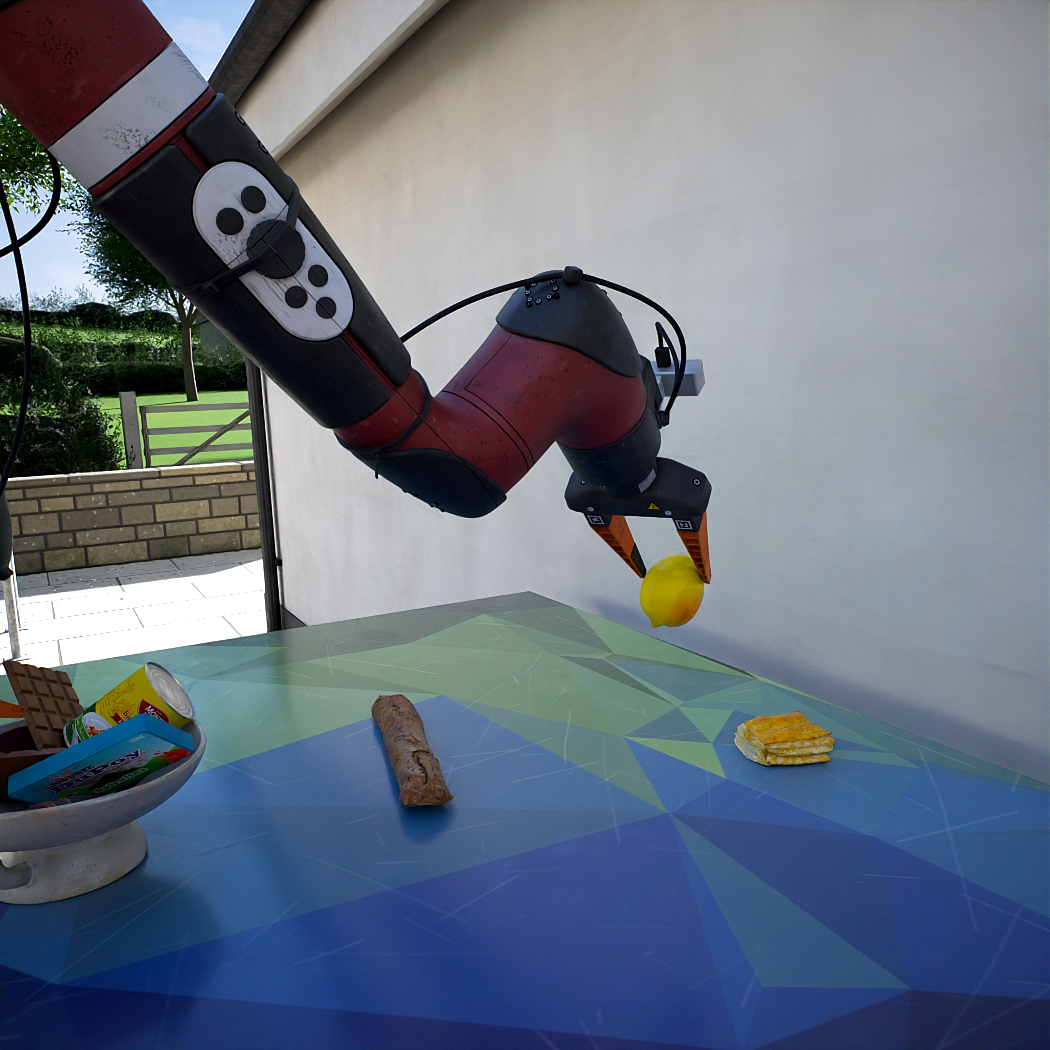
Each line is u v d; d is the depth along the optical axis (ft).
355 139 10.230
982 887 2.784
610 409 2.319
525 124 6.962
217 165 1.648
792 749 3.653
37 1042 2.290
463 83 7.788
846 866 2.920
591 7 6.064
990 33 3.715
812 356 4.694
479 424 2.082
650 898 2.780
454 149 8.074
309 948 2.605
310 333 1.806
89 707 3.249
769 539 5.109
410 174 8.987
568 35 6.332
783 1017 2.259
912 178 4.085
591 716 4.271
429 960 2.528
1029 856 2.948
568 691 4.622
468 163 7.865
